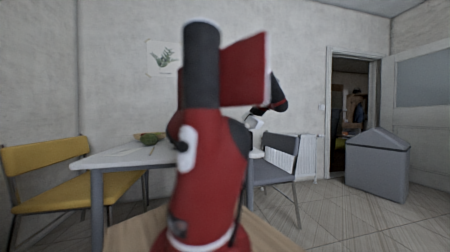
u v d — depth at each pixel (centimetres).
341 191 125.8
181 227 20.6
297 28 140.6
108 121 105.2
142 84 109.9
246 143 26.1
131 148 69.8
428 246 72.0
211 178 21.6
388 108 159.0
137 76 108.9
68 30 92.5
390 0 143.6
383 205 105.7
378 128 125.3
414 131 140.8
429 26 142.0
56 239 75.8
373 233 80.0
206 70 22.6
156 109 112.5
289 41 138.8
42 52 76.7
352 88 371.6
